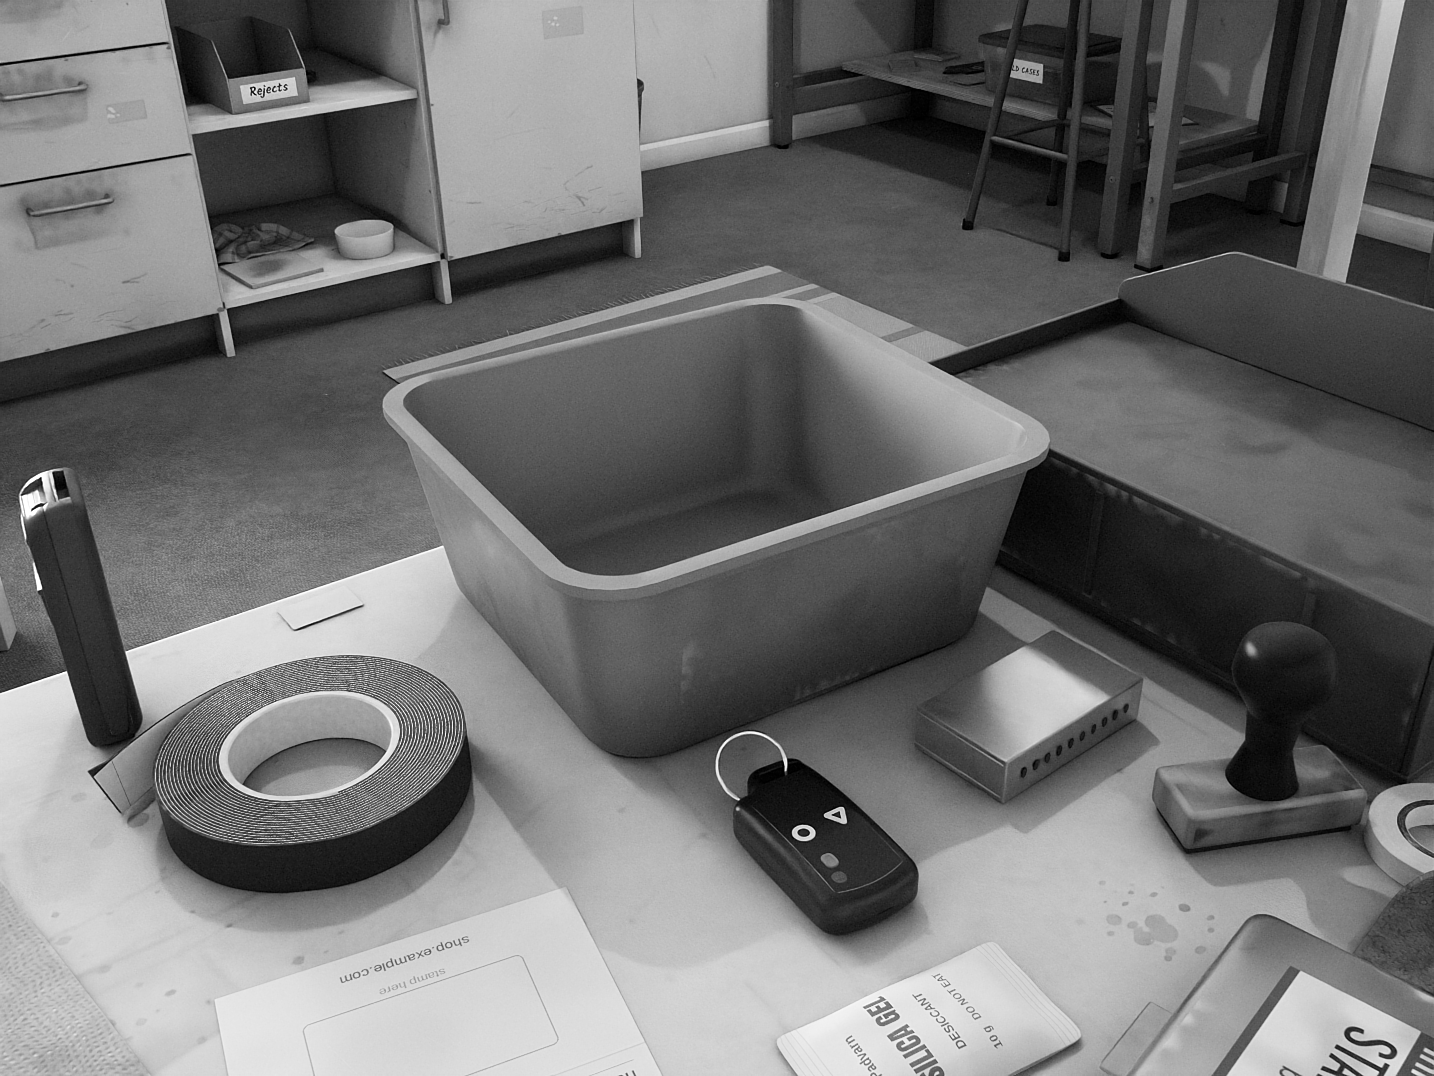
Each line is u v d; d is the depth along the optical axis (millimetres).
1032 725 477
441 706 490
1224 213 3403
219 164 3134
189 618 1946
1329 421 697
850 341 603
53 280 2491
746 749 498
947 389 555
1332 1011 369
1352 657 467
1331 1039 362
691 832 461
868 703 519
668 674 466
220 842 434
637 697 468
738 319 633
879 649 521
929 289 2996
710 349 631
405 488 2264
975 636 555
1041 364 764
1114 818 463
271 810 445
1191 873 441
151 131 2486
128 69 2425
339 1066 383
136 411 2539
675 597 448
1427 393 682
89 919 433
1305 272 715
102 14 2369
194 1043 391
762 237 3315
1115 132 3012
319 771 492
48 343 2528
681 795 477
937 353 2687
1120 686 495
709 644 469
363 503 2223
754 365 644
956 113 4180
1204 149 3192
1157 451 672
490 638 561
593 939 422
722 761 492
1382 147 3158
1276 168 3181
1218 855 447
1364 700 469
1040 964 410
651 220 3443
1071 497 549
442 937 423
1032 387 739
